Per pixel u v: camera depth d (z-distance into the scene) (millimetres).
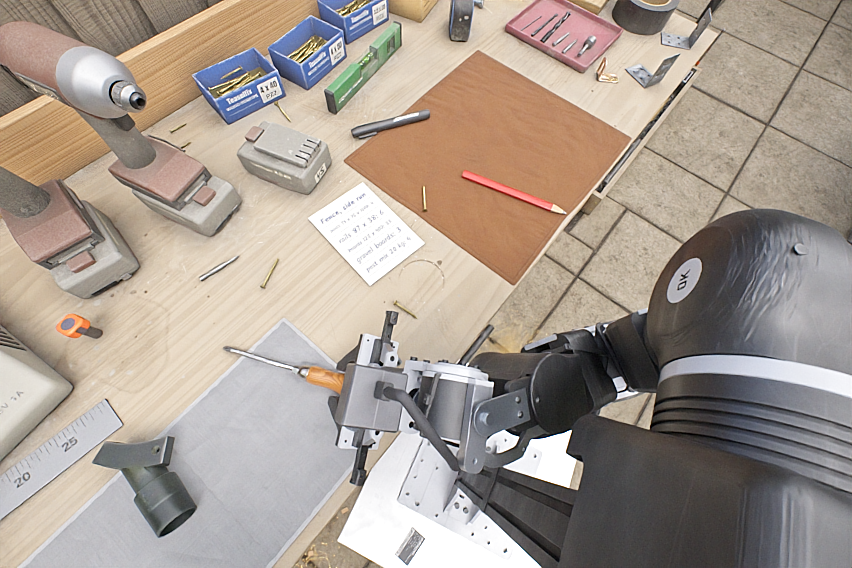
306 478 414
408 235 545
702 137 1880
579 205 587
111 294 490
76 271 444
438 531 745
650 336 230
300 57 665
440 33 740
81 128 535
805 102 2028
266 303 496
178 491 378
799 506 105
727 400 162
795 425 142
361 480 354
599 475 196
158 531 356
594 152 631
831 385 145
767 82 2081
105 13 510
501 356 350
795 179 1800
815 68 2151
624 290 1509
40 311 476
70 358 455
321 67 654
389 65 695
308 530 396
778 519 105
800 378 150
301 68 618
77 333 429
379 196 574
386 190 578
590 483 201
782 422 145
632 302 1488
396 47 705
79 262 444
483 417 257
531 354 362
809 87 2082
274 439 428
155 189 463
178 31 556
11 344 427
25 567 371
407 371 331
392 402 260
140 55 536
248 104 613
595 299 1487
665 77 721
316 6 707
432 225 556
